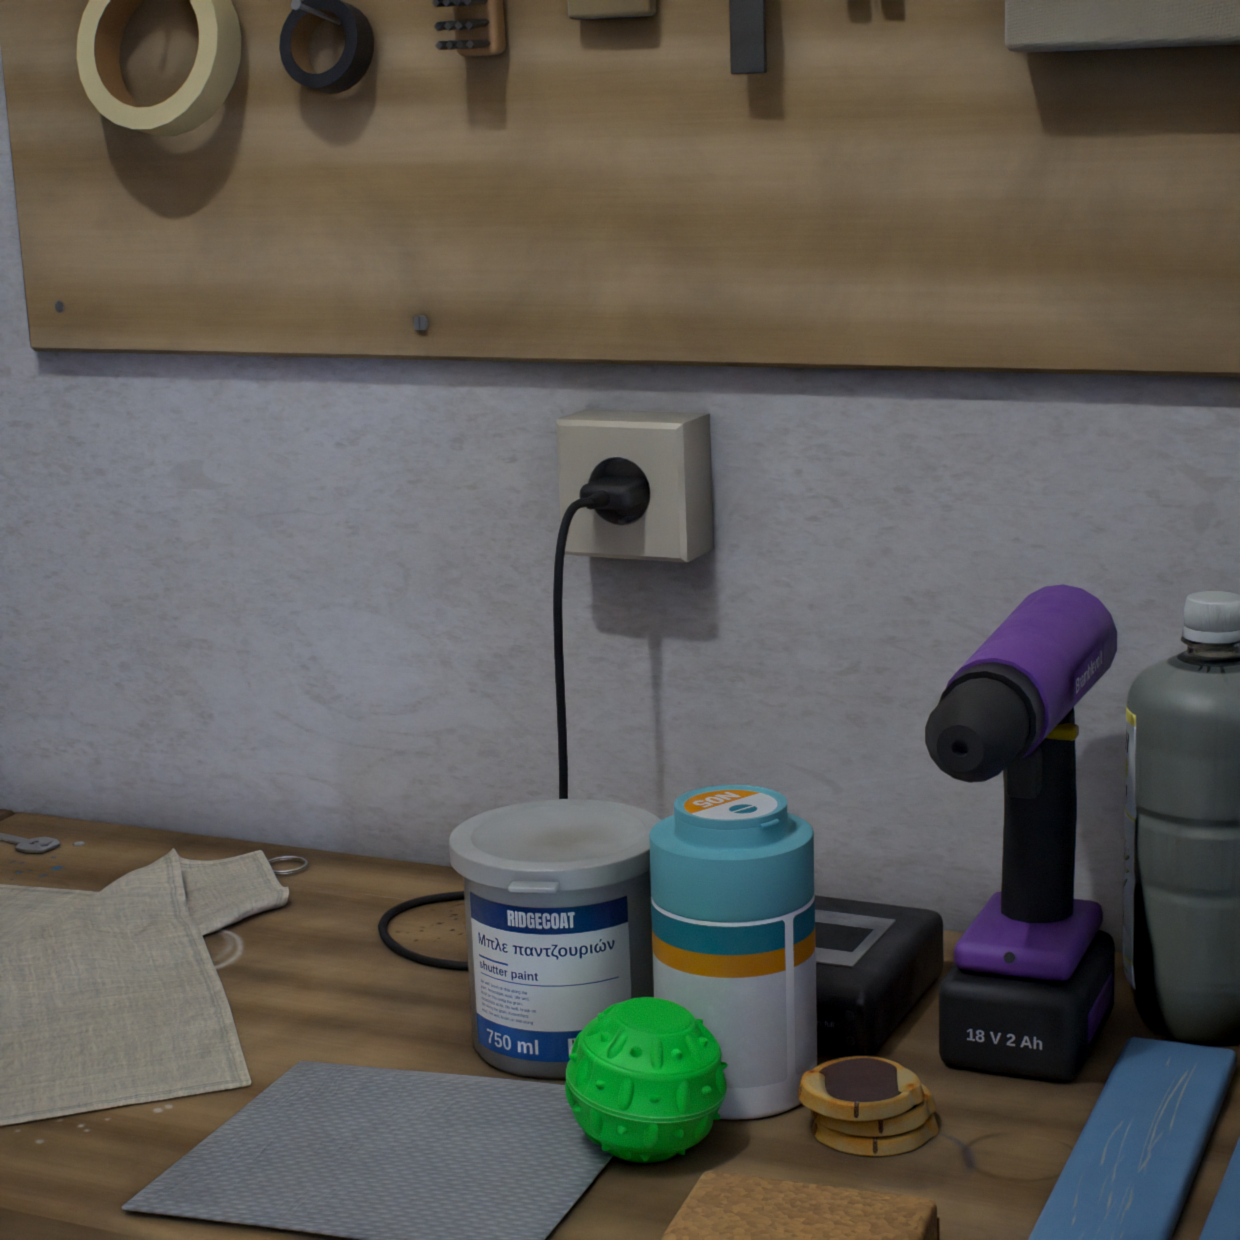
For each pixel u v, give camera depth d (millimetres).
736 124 1275
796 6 1245
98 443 1535
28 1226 1061
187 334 1464
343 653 1490
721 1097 1066
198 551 1520
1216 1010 1162
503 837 1187
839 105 1248
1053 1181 1043
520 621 1427
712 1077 1060
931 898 1352
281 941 1369
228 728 1544
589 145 1316
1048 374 1249
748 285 1294
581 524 1345
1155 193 1187
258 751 1538
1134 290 1203
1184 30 1123
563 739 1281
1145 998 1184
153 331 1475
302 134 1395
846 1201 975
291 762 1528
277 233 1418
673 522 1320
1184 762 1135
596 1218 1026
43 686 1604
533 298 1354
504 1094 1143
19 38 1467
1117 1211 990
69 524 1561
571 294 1343
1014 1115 1109
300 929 1387
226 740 1547
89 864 1517
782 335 1293
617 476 1338
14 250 1527
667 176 1300
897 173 1243
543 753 1443
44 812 1631
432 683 1466
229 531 1506
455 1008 1261
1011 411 1263
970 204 1230
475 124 1343
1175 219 1186
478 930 1167
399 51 1354
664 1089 1043
